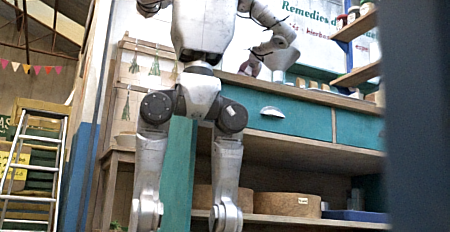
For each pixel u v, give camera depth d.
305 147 1.494
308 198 1.417
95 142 3.110
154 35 3.713
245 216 1.284
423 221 0.106
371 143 1.569
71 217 2.912
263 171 1.934
